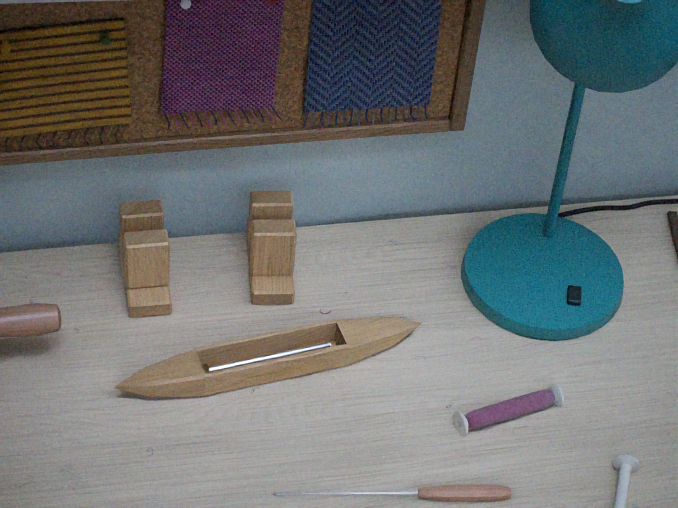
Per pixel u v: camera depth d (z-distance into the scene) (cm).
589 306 153.7
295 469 139.6
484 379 148.6
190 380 142.2
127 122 147.0
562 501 139.4
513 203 167.9
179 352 147.8
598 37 122.1
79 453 138.8
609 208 165.7
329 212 163.4
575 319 152.5
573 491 140.3
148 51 142.7
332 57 146.9
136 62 143.3
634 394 148.7
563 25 123.2
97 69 142.3
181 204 158.5
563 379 149.3
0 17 136.7
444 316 153.7
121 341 148.2
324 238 159.7
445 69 151.3
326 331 148.7
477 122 158.7
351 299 154.3
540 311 152.7
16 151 147.4
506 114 158.7
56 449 138.8
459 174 163.3
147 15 139.9
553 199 156.8
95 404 142.7
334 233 160.4
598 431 145.3
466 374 148.8
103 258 155.3
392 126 154.3
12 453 138.1
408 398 146.2
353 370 148.1
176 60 143.5
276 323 151.3
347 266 157.3
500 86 155.9
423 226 162.1
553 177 166.4
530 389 148.2
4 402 141.9
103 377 145.0
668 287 158.9
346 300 154.1
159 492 136.6
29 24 137.9
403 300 154.7
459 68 151.0
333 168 159.2
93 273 153.8
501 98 157.0
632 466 141.2
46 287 152.1
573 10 122.3
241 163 156.2
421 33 146.9
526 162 164.0
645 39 122.0
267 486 138.0
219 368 144.8
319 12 142.9
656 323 155.3
